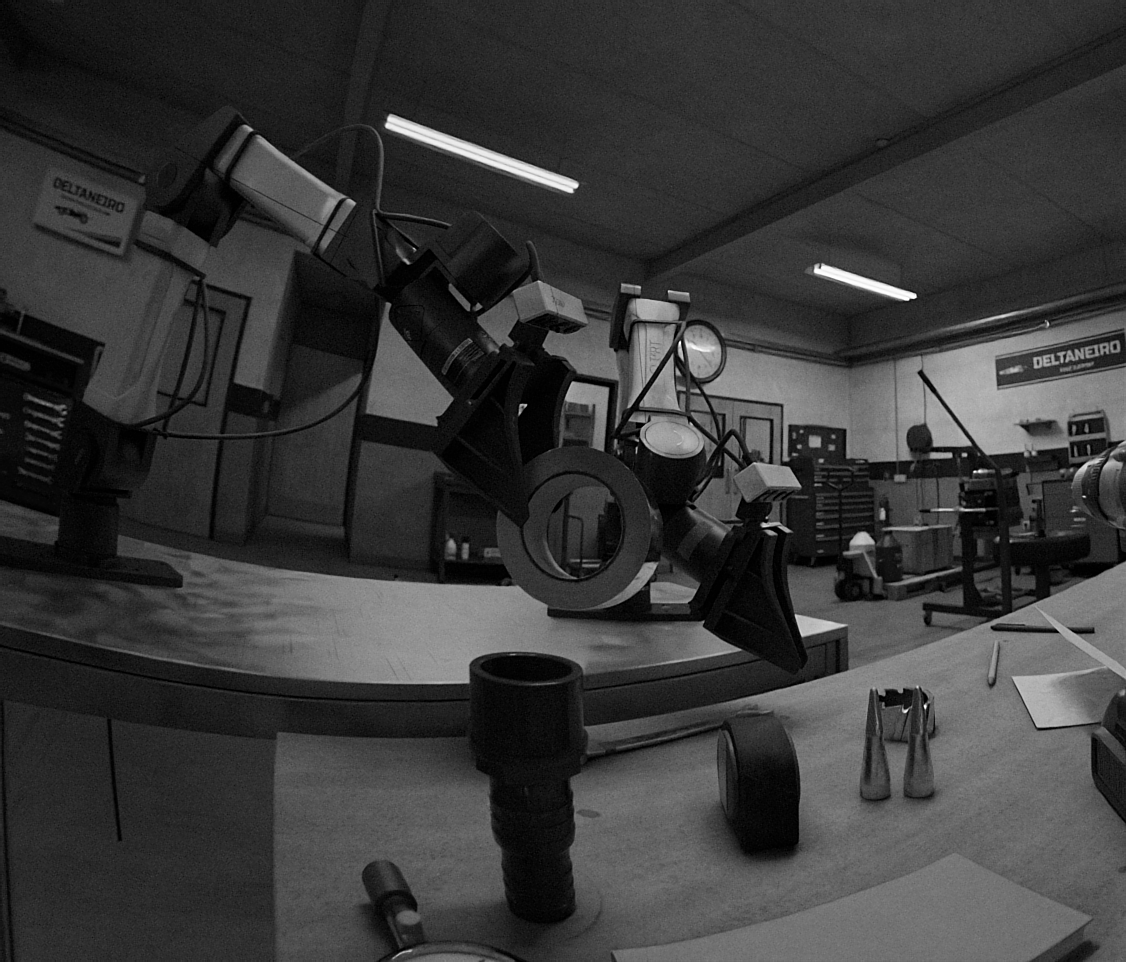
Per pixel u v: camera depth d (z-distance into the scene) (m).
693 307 7.336
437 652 0.403
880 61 3.766
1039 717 0.397
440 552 3.993
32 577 0.166
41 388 1.450
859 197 5.519
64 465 0.237
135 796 0.464
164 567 0.317
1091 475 0.358
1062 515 5.510
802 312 8.634
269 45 3.114
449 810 0.206
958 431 7.350
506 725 0.172
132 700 0.158
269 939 0.351
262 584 0.421
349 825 0.158
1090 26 3.432
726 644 0.572
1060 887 0.181
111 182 2.959
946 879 0.186
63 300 2.443
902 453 7.840
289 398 5.286
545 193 5.345
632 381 0.637
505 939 0.122
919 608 4.490
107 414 0.279
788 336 8.310
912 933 0.148
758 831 0.230
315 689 0.267
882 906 0.168
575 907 0.156
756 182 5.232
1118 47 3.475
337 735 0.264
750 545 0.466
